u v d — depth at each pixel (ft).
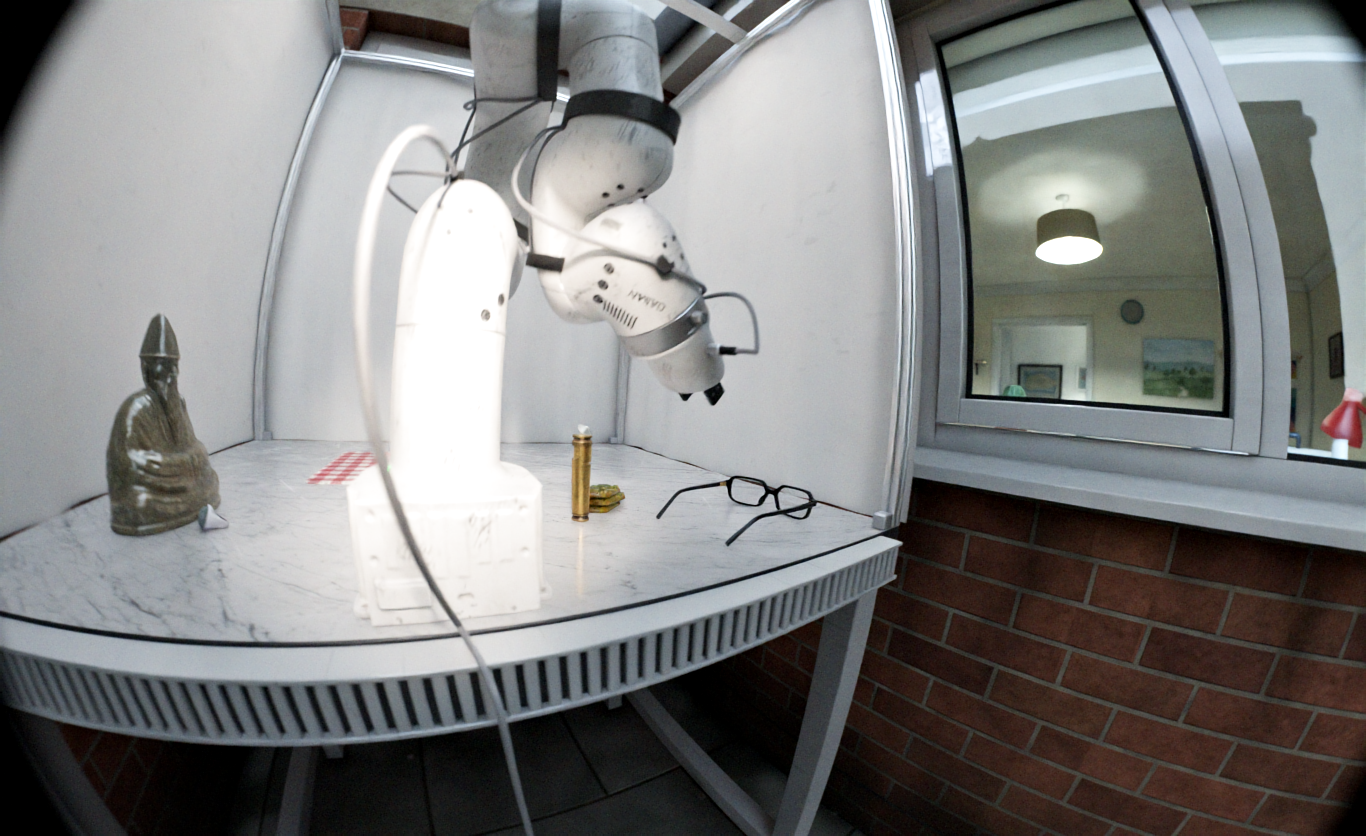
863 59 1.572
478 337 0.769
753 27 2.779
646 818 2.344
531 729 3.168
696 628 0.817
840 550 1.258
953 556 2.042
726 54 2.417
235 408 1.640
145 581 0.340
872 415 1.673
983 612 1.849
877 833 2.064
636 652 0.732
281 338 1.987
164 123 0.492
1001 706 1.647
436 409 0.720
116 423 0.426
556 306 1.004
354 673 0.436
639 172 0.868
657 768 2.917
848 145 1.735
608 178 0.877
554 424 3.370
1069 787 1.178
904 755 2.068
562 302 0.981
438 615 0.629
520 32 0.698
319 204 2.014
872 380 1.673
